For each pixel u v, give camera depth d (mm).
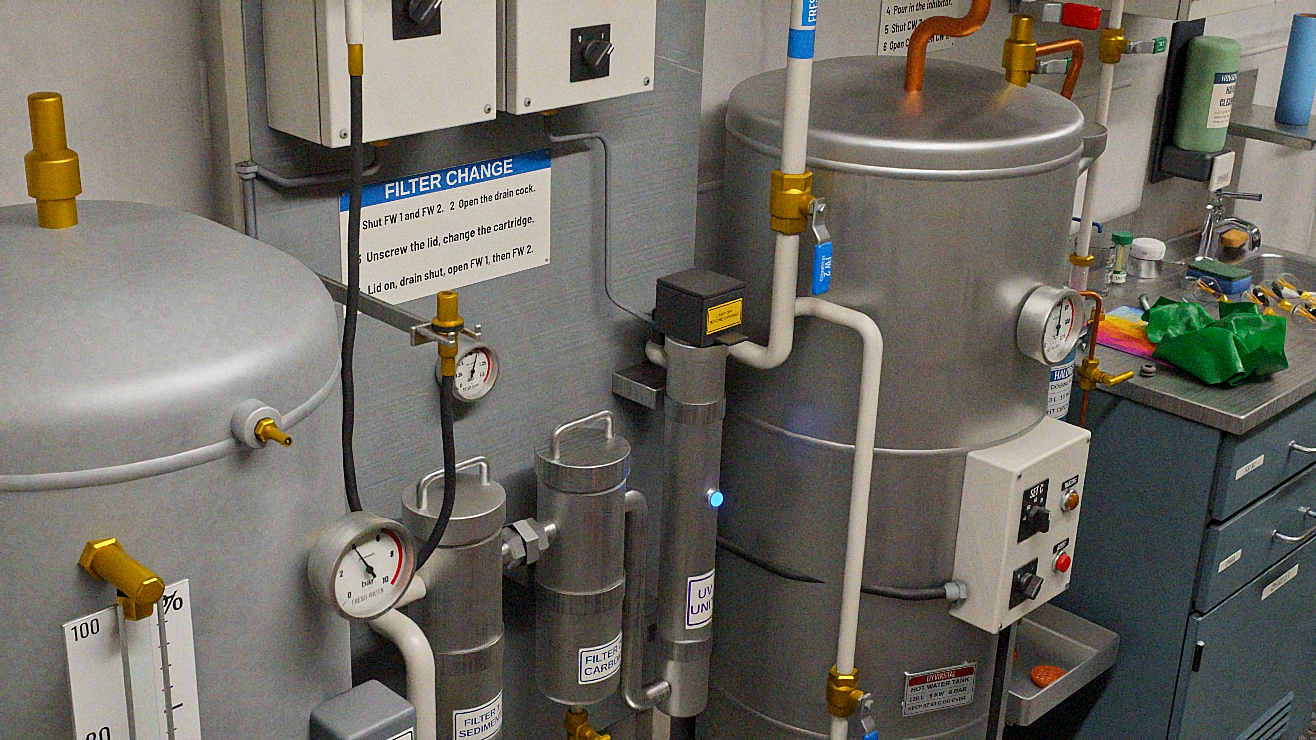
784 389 1915
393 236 1604
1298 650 2875
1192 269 2904
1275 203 3491
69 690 1090
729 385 2002
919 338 1839
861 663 2000
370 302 1394
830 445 1904
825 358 1871
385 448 1678
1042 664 2542
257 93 1449
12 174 1454
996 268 1830
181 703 1159
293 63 1412
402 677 1792
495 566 1627
